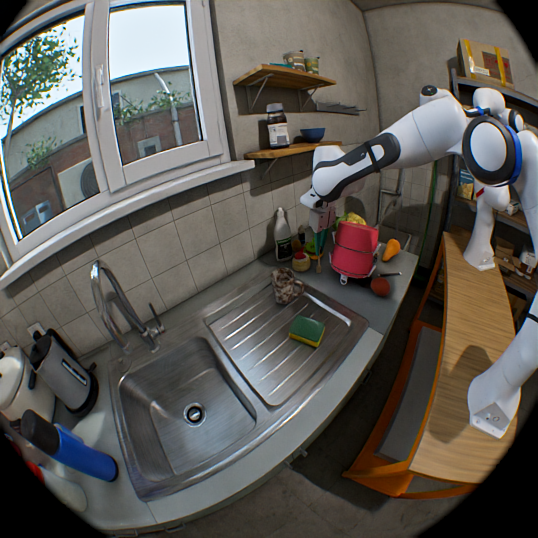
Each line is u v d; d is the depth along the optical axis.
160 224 0.599
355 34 1.016
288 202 0.958
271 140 0.694
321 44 0.831
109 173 0.469
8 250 0.241
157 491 0.147
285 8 0.619
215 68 0.598
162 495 0.141
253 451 0.265
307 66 0.680
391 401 0.701
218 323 0.616
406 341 1.114
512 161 0.090
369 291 0.613
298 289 0.699
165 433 0.389
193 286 0.737
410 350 0.923
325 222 0.639
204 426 0.428
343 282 0.683
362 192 1.510
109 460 0.161
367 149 0.342
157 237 0.602
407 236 1.668
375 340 0.448
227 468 0.229
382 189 1.780
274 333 0.554
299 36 0.726
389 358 1.058
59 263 0.380
